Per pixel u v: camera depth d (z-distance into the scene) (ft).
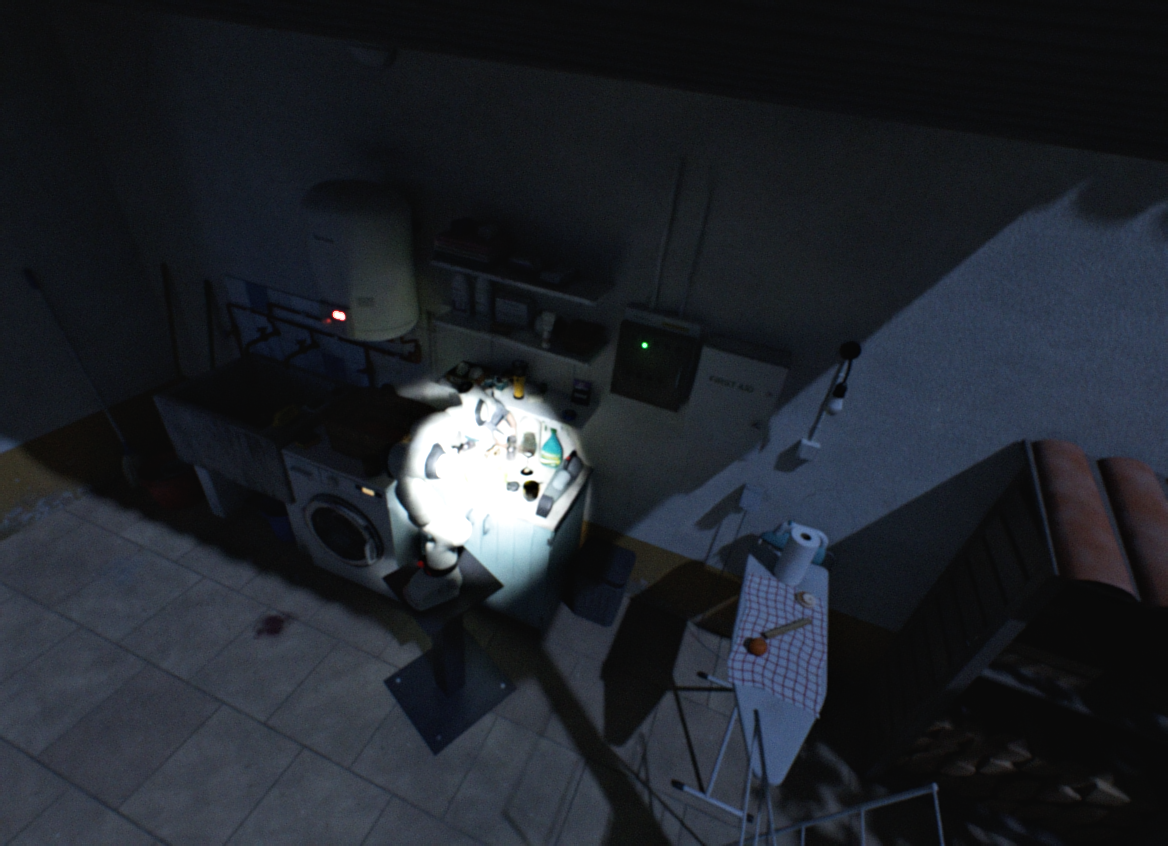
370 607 9.293
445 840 6.701
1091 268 5.173
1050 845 7.184
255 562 9.776
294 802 6.841
